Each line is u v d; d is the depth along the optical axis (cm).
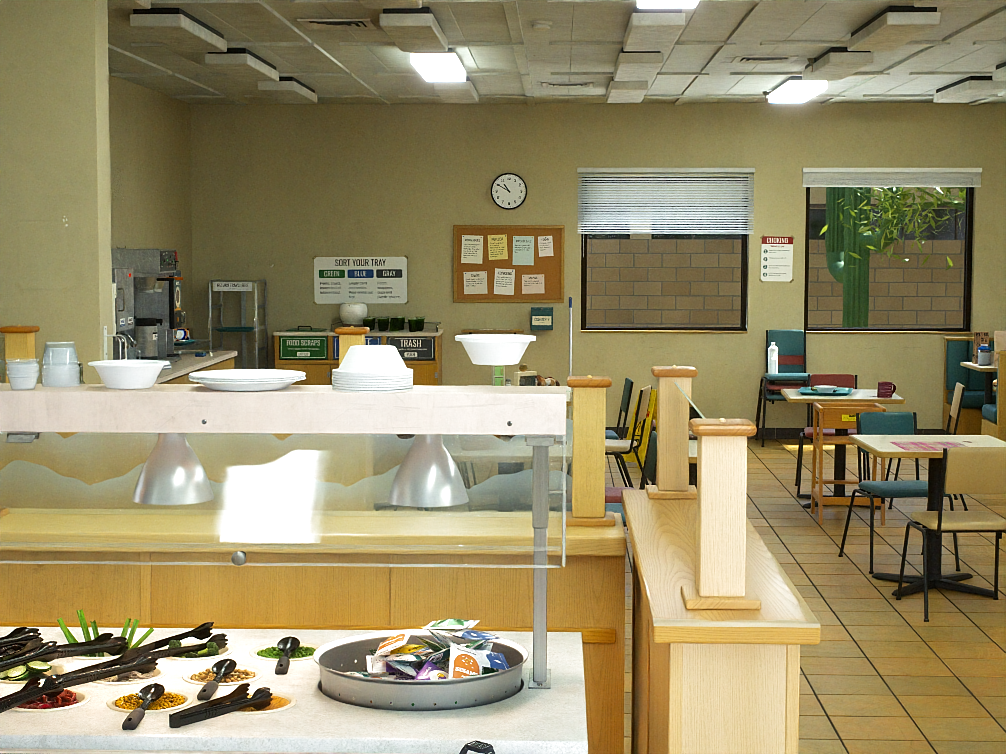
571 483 500.1
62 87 695.4
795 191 1544.2
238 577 479.8
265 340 1561.4
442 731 312.6
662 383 492.6
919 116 1535.1
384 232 1560.0
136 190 1361.2
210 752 308.0
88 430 336.8
